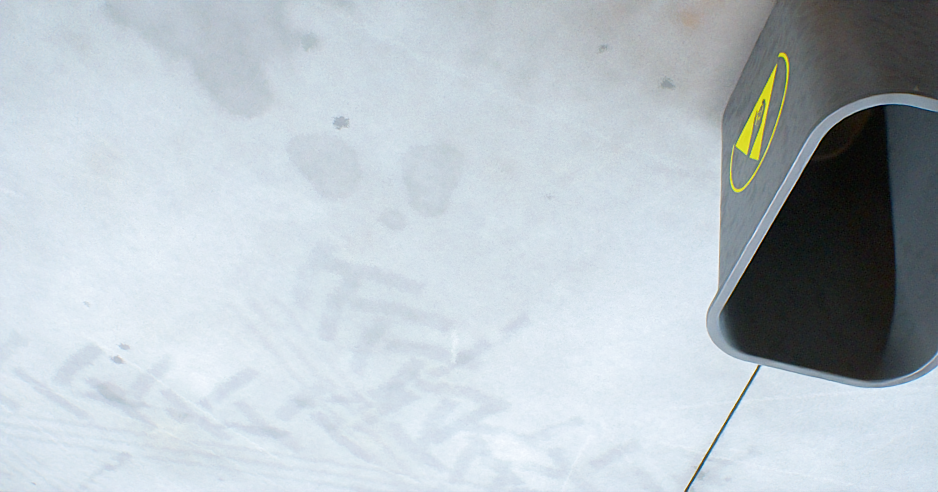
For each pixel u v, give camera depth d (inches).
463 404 69.71
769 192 36.33
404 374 68.13
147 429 77.86
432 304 62.47
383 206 56.90
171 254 62.44
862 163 47.67
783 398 64.41
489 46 48.18
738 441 68.42
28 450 82.83
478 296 61.34
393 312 63.55
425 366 67.16
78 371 73.33
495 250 58.23
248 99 52.60
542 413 69.20
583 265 58.13
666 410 67.02
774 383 63.45
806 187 48.52
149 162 56.93
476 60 48.86
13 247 64.07
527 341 63.80
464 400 69.35
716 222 54.32
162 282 64.56
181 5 48.91
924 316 39.80
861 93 31.84
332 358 67.94
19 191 60.18
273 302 64.48
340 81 50.92
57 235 62.62
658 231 55.38
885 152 45.60
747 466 70.40
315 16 48.30
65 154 57.39
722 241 41.34
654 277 58.04
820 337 41.52
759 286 42.97
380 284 61.78
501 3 46.39
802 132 34.32
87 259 63.92
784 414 65.59
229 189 57.61
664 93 48.75
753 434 67.62
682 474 72.23
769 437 67.61
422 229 57.81
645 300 59.55
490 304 61.72
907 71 32.98
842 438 66.59
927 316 39.58
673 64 47.49
